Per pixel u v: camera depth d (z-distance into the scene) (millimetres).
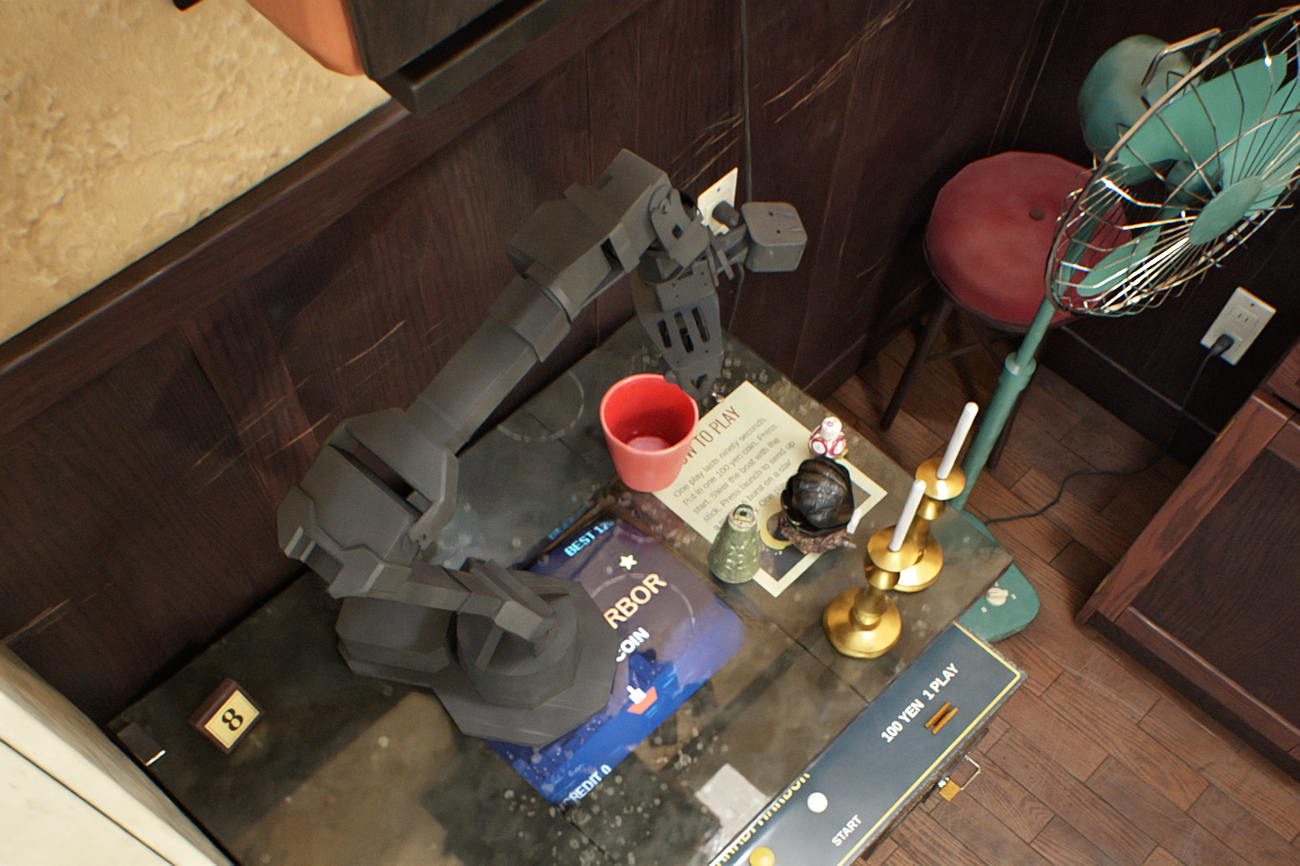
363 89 940
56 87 767
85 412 939
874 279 1982
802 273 1752
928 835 1871
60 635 1088
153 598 1147
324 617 1263
